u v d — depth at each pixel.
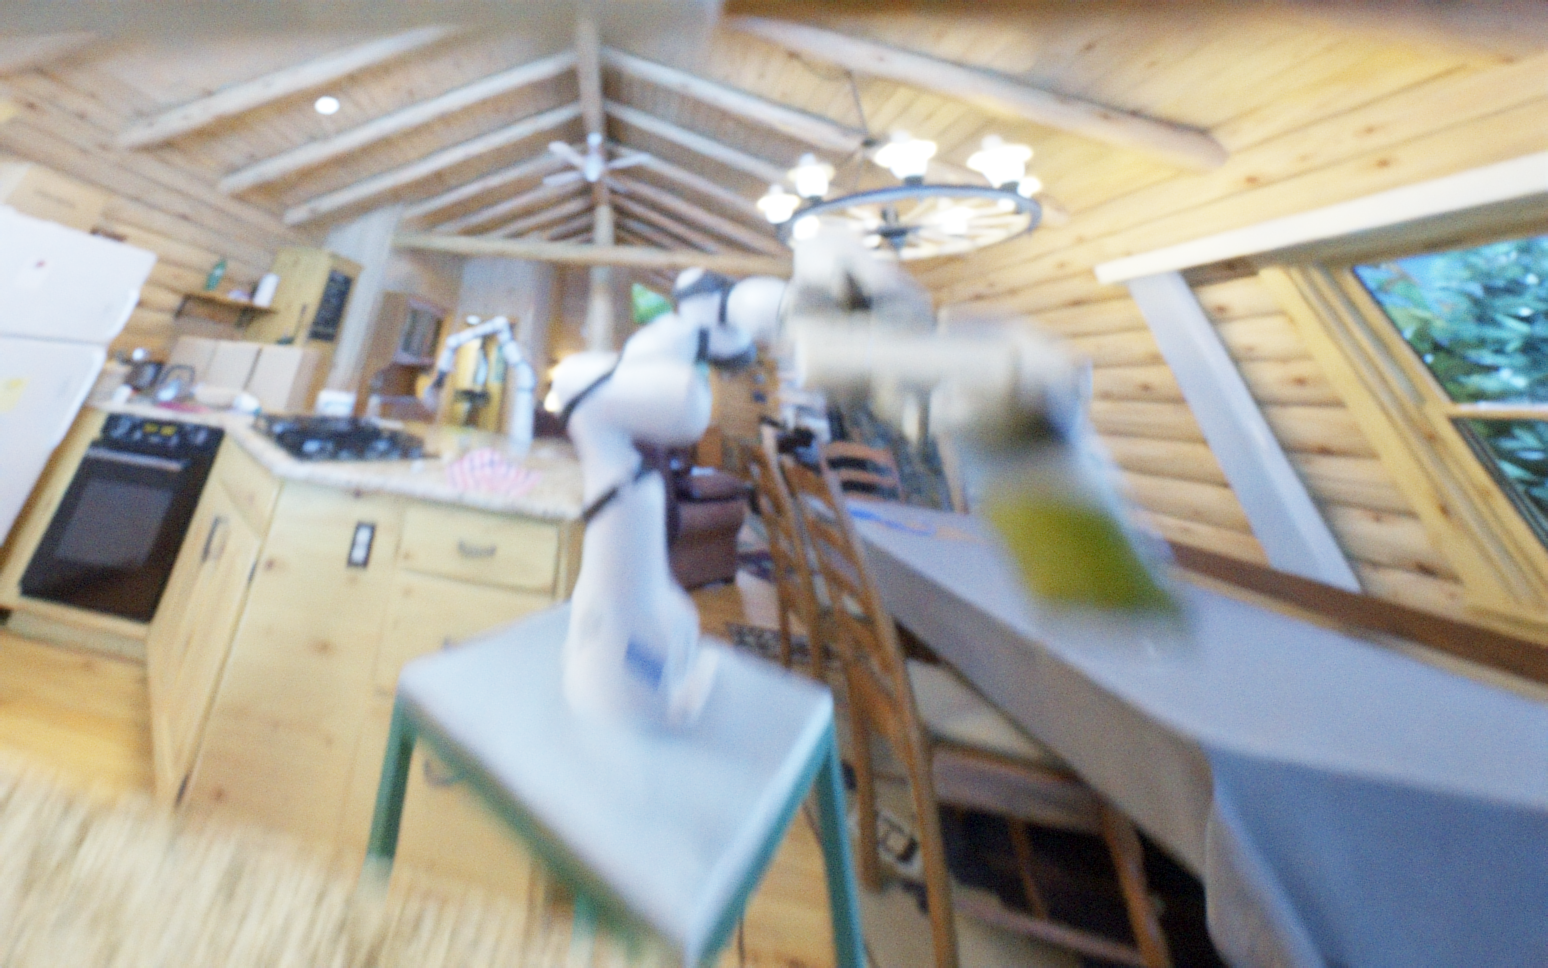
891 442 4.427
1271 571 1.652
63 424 2.115
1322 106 1.783
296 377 2.792
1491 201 1.414
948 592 1.342
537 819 0.386
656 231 7.444
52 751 1.398
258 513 1.412
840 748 1.734
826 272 0.508
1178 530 2.204
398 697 0.520
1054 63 2.258
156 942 0.258
